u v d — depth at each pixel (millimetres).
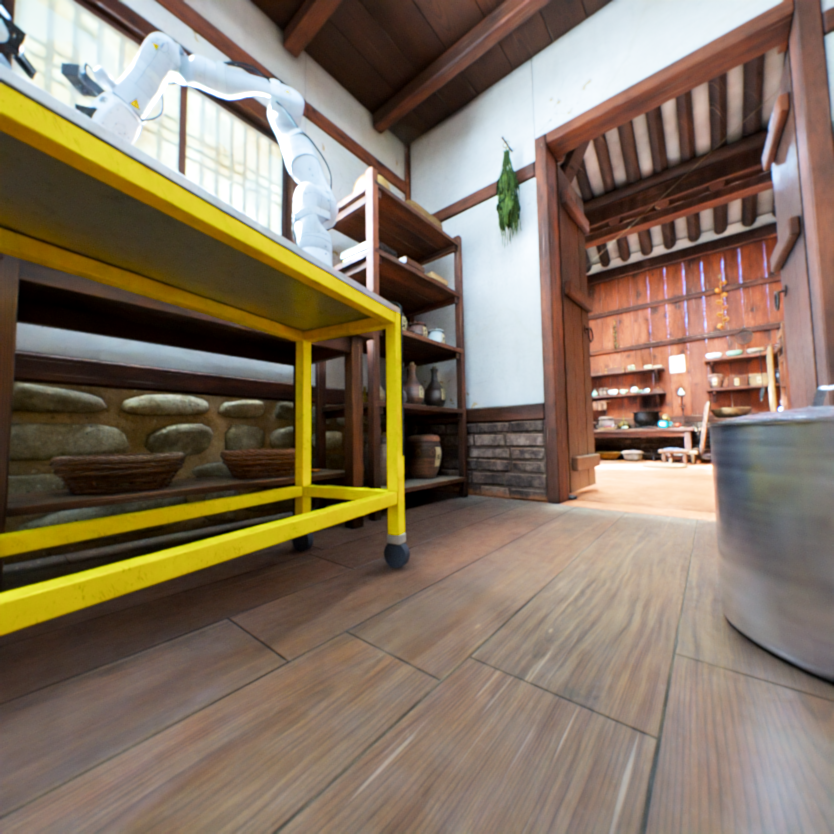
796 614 519
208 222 525
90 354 1222
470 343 2218
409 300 2183
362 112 2292
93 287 842
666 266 4976
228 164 1683
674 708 458
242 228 575
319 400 1806
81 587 382
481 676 525
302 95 1944
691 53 1545
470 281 2235
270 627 672
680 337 4810
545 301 1911
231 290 838
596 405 5238
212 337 1402
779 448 539
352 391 1424
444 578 893
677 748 399
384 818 331
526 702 472
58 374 1148
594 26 1818
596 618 685
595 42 1812
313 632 652
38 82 1182
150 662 571
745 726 428
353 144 2197
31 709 474
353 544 1191
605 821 325
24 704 484
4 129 363
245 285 812
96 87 942
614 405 5323
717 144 3881
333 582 878
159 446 1336
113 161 424
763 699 470
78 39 1265
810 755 388
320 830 322
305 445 1140
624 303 5290
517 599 770
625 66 1720
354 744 412
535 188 1986
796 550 520
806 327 1485
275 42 1833
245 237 579
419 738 418
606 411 5393
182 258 688
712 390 4383
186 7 1500
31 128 363
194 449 1430
